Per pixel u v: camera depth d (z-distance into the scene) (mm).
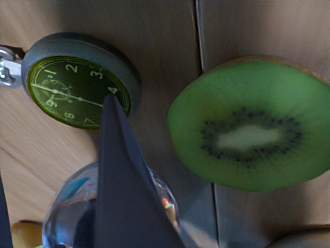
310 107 70
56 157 169
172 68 104
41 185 208
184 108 86
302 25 86
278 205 213
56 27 92
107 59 90
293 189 187
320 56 95
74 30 92
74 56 87
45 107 111
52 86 101
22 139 154
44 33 94
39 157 170
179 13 85
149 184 75
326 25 85
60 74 95
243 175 93
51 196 227
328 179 172
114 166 51
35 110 131
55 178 196
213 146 90
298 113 72
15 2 85
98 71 93
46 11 87
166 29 90
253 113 77
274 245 254
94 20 89
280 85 70
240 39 91
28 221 295
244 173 92
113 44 96
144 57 100
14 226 278
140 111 126
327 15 83
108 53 90
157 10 85
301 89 68
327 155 77
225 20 86
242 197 204
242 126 81
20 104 127
